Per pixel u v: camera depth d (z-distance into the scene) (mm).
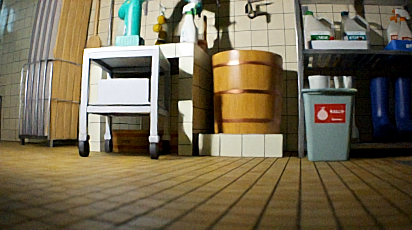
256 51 1434
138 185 616
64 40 1922
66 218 346
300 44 1342
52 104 1859
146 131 1601
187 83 1455
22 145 1875
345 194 504
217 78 1525
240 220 374
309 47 1383
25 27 2411
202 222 369
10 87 2431
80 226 321
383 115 1425
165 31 1936
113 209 415
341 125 1100
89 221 344
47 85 1877
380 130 1353
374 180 629
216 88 1539
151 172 827
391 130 1281
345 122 1095
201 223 361
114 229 322
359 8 1646
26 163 882
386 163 960
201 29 1923
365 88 1631
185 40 1561
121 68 1555
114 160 1137
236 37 1858
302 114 1332
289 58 1764
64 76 1952
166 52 1492
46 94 1874
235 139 1413
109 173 777
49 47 1858
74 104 2076
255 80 1436
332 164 1011
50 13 1894
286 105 1762
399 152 1449
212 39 1901
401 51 1207
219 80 1511
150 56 1241
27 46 2385
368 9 1629
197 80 1510
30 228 289
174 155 1461
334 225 332
